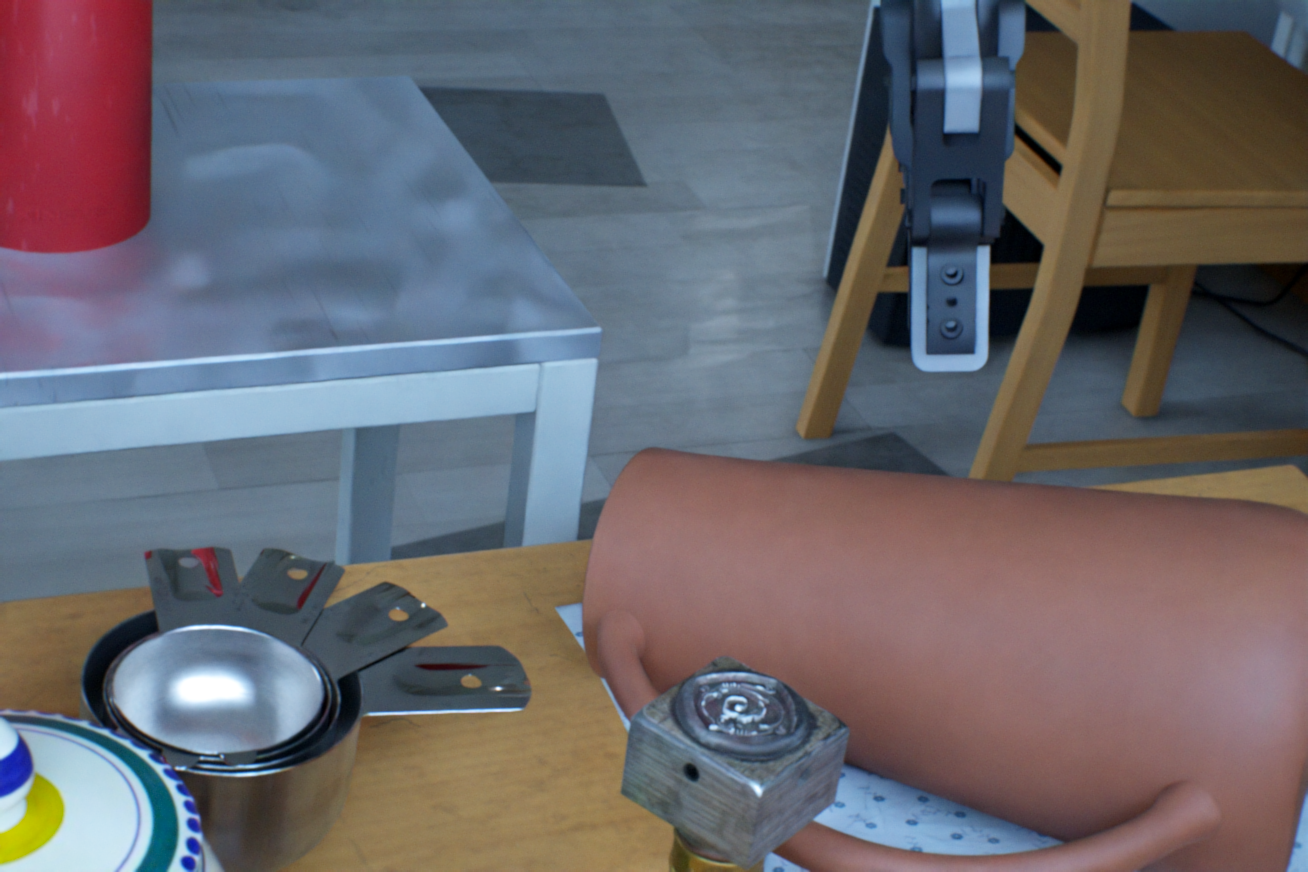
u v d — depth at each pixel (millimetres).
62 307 967
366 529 1367
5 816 506
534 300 1026
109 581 2054
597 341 1012
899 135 625
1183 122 2115
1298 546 649
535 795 703
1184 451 2128
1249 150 2070
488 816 691
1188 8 2773
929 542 677
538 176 2977
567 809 699
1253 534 653
